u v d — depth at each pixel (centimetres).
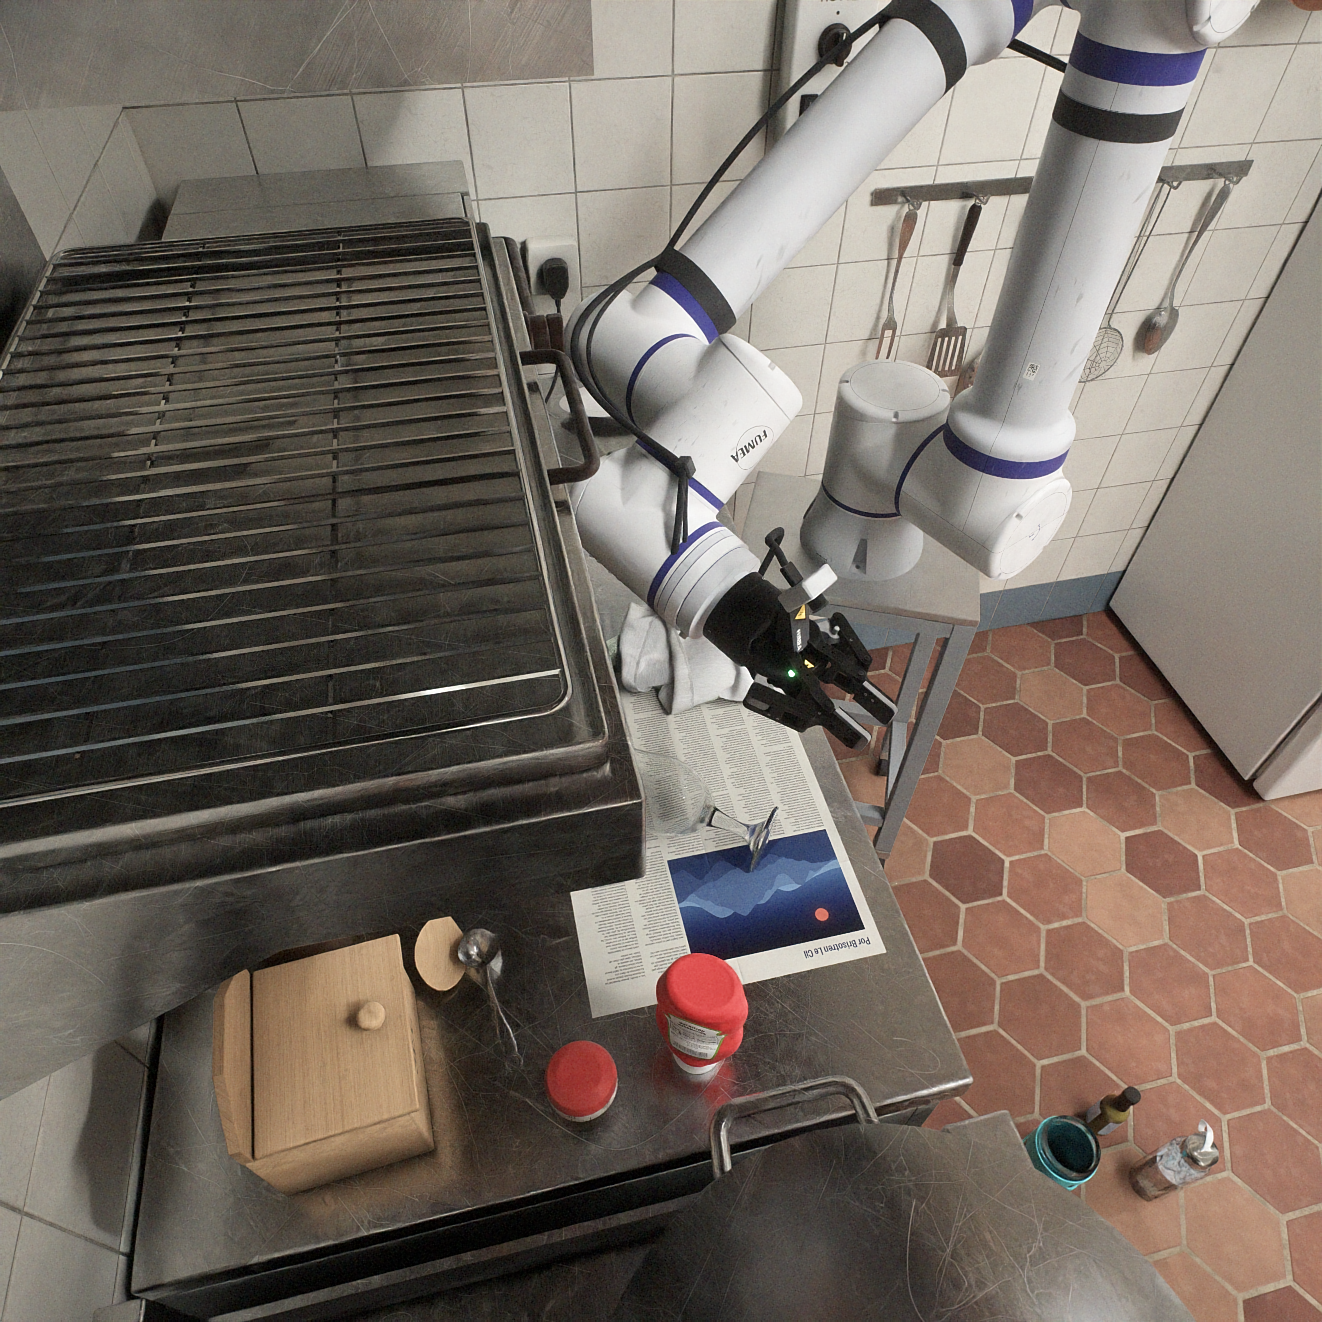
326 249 75.2
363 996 75.6
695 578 78.0
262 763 38.5
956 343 169.5
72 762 41.8
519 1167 77.5
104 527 48.4
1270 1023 176.8
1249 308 185.7
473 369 64.7
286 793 38.7
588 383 80.0
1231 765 217.8
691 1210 48.9
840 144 84.4
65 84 18.2
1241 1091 168.3
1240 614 203.7
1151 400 198.2
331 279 67.1
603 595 124.0
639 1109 80.7
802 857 97.7
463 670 45.9
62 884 38.1
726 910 93.5
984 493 115.6
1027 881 196.5
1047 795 211.3
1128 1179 158.3
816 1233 47.8
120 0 17.4
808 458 188.5
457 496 55.2
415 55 19.2
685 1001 71.7
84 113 104.9
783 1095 57.1
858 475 132.3
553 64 19.9
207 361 64.9
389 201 119.7
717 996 72.1
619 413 79.2
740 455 80.1
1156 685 234.3
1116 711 228.3
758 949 90.8
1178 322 184.2
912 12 84.0
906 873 197.4
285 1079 71.1
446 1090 81.5
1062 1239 47.9
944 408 126.6
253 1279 76.1
